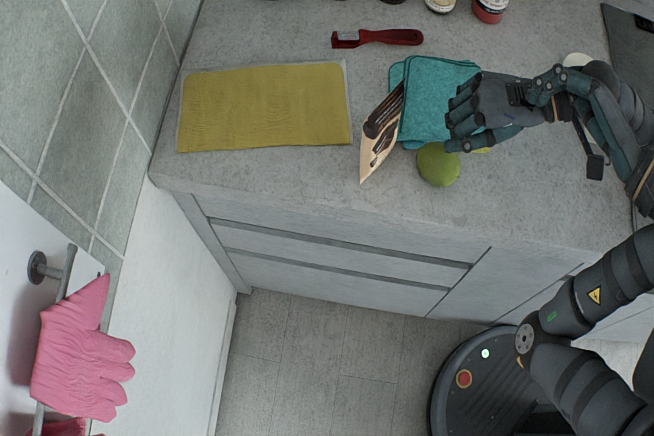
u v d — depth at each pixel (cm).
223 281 137.3
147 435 86.9
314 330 152.7
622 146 42.1
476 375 125.7
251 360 149.9
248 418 143.9
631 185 42.2
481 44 83.3
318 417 143.8
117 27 58.4
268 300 156.1
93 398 49.5
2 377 40.4
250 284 142.6
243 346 151.4
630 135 42.1
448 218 72.7
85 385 47.8
